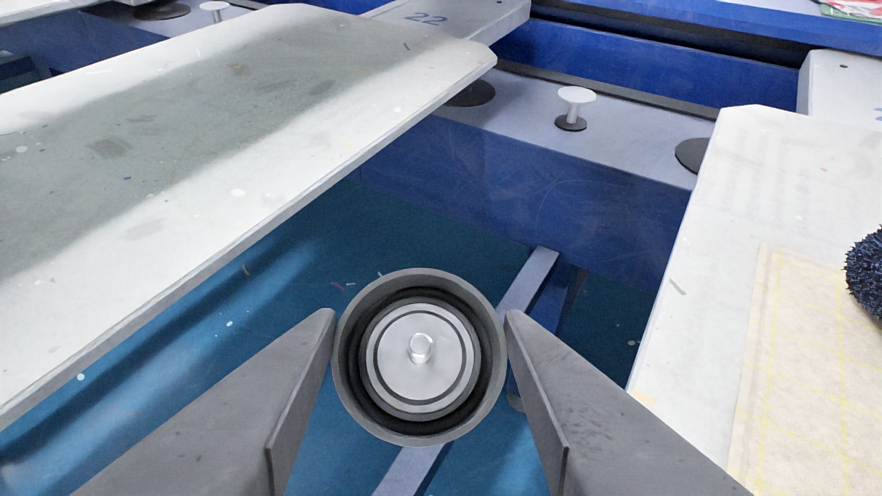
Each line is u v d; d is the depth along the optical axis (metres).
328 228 1.769
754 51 1.025
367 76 0.671
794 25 0.882
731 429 0.294
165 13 1.100
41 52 1.318
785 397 0.309
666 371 0.324
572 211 0.747
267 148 0.523
